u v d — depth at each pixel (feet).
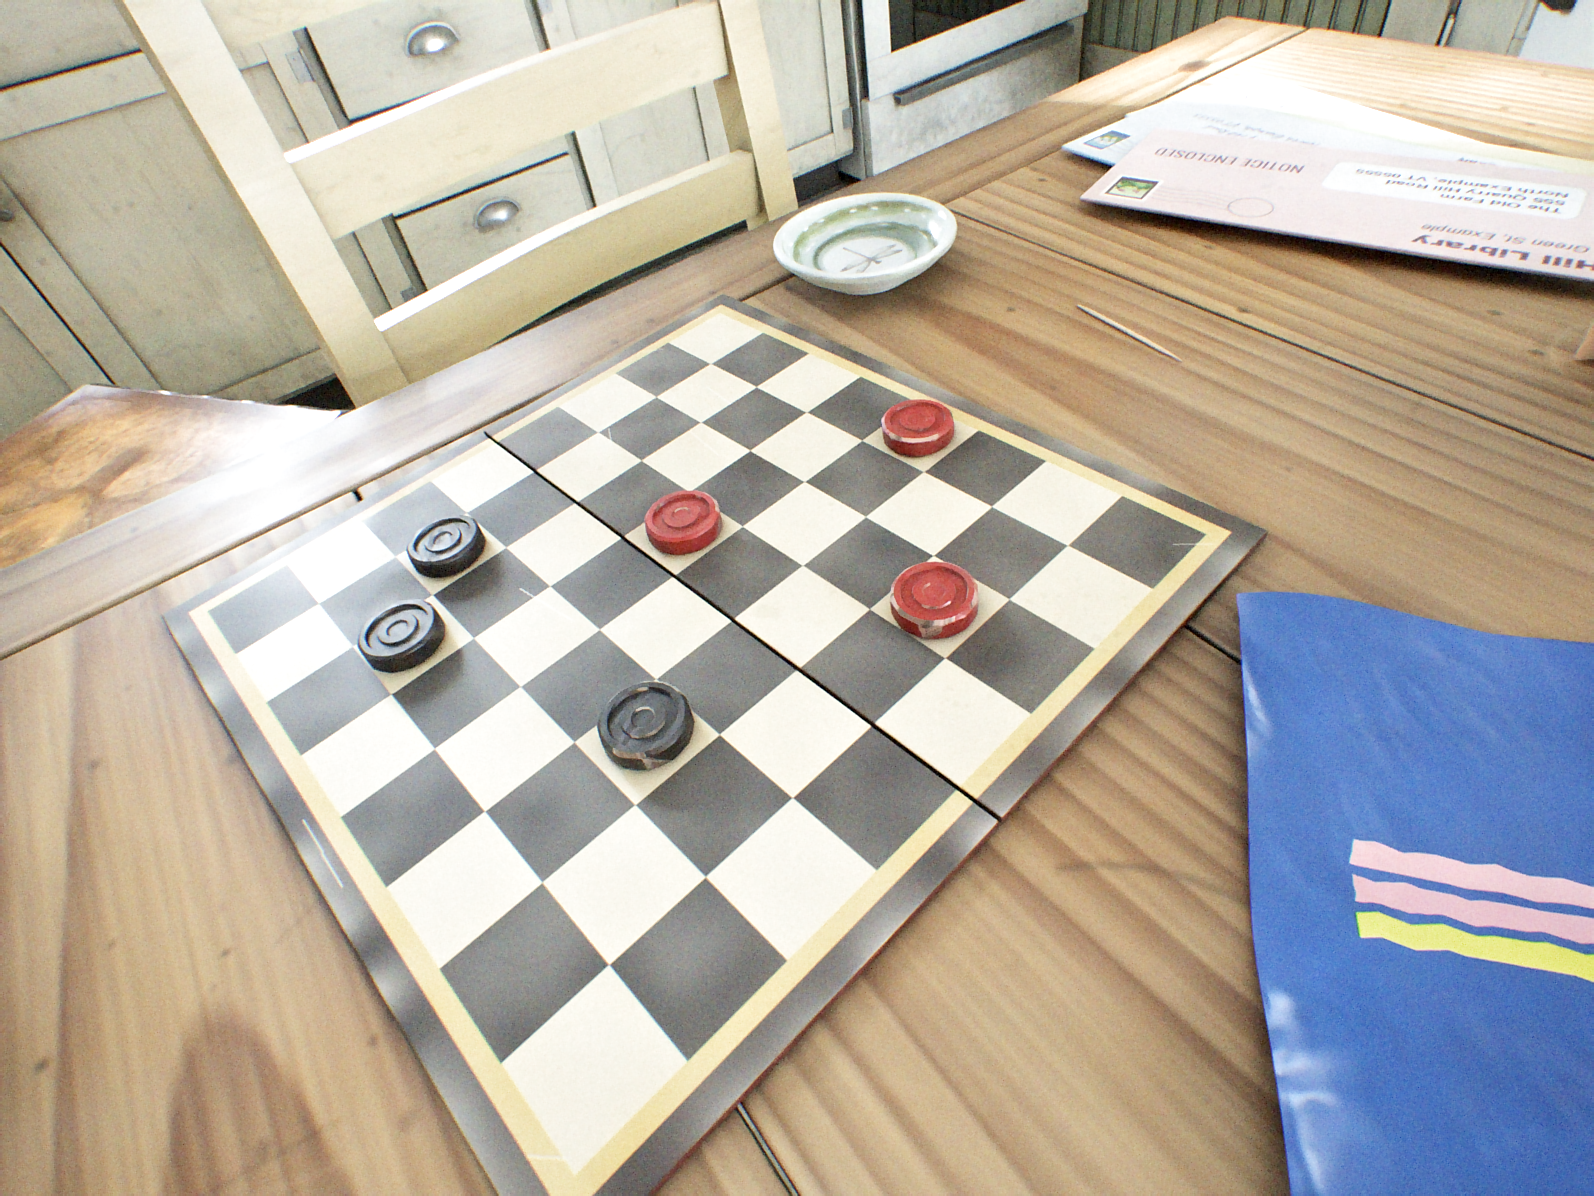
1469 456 1.093
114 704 1.094
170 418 3.550
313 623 1.131
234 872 0.906
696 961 0.770
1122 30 7.880
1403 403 1.176
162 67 1.590
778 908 0.794
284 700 1.045
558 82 2.097
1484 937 0.707
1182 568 1.010
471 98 1.982
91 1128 0.750
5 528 3.154
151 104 4.657
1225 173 1.631
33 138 4.462
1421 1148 0.578
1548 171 1.484
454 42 5.238
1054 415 1.252
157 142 4.749
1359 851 0.755
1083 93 2.072
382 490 1.311
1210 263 1.481
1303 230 1.456
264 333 5.519
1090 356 1.340
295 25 1.728
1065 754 0.877
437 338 2.109
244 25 1.669
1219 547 1.024
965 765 0.871
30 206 4.584
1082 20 7.927
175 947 0.856
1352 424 1.160
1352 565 0.998
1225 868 0.780
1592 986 0.671
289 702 1.041
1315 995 0.681
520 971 0.783
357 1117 0.729
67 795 1.003
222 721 1.035
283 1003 0.804
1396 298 1.343
